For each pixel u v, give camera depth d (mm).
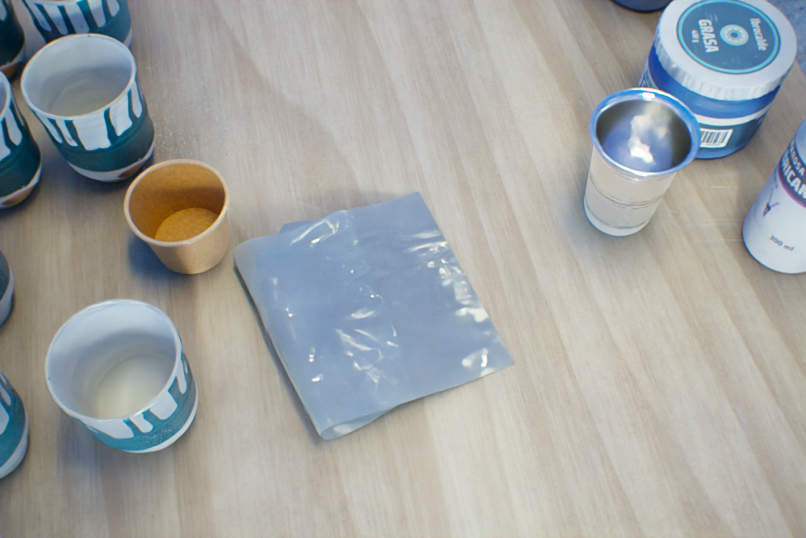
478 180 719
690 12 686
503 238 693
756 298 666
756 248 672
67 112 703
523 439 616
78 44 669
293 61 781
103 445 617
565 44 787
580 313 662
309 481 604
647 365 642
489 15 804
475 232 696
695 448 612
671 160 653
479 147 735
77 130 638
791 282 672
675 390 632
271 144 738
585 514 591
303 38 793
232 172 725
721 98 661
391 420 624
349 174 723
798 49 1786
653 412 625
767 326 655
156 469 609
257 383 638
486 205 708
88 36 664
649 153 673
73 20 697
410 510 594
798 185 600
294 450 614
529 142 737
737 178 718
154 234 688
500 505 595
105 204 712
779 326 655
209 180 668
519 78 769
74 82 692
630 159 688
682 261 682
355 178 721
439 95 761
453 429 620
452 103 757
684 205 706
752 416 623
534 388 634
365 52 785
